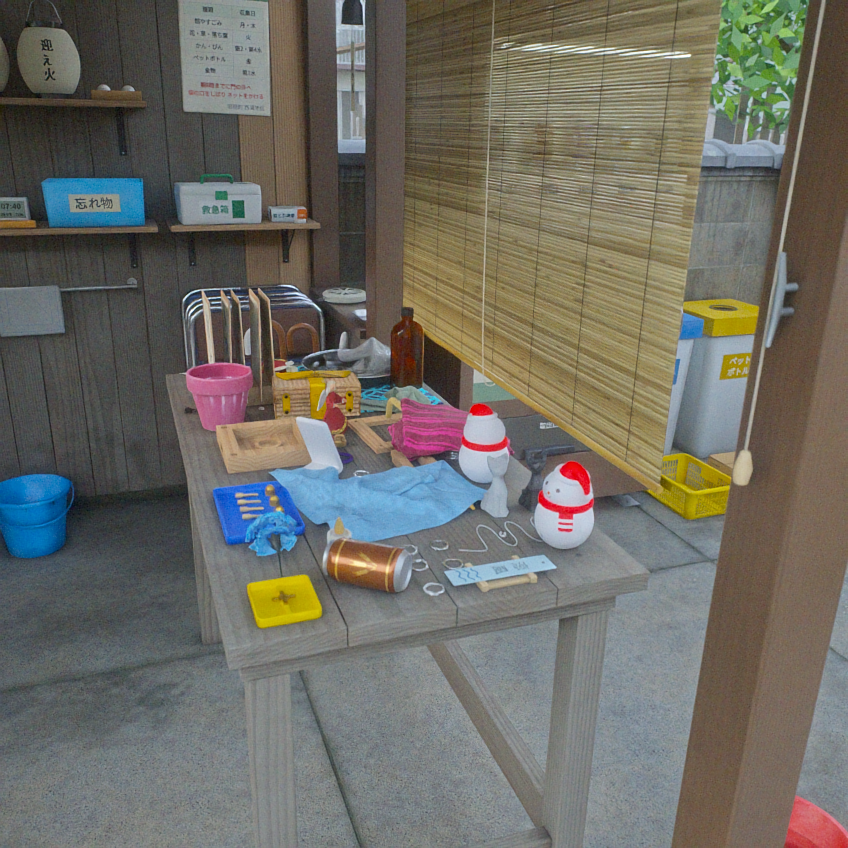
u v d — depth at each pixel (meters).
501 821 1.818
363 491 1.479
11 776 1.915
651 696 2.227
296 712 2.141
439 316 2.024
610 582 1.258
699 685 1.100
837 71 0.796
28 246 2.774
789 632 0.977
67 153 2.721
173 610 2.575
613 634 2.497
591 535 1.388
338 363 2.308
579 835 1.508
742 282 4.001
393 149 2.230
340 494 1.489
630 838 1.781
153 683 2.240
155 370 3.054
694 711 1.117
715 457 3.483
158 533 3.052
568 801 1.467
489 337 1.745
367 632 1.137
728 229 3.871
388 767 1.964
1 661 2.318
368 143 2.268
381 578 1.176
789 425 0.901
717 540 3.081
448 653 1.990
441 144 1.891
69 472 3.072
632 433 1.273
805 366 0.871
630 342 1.254
